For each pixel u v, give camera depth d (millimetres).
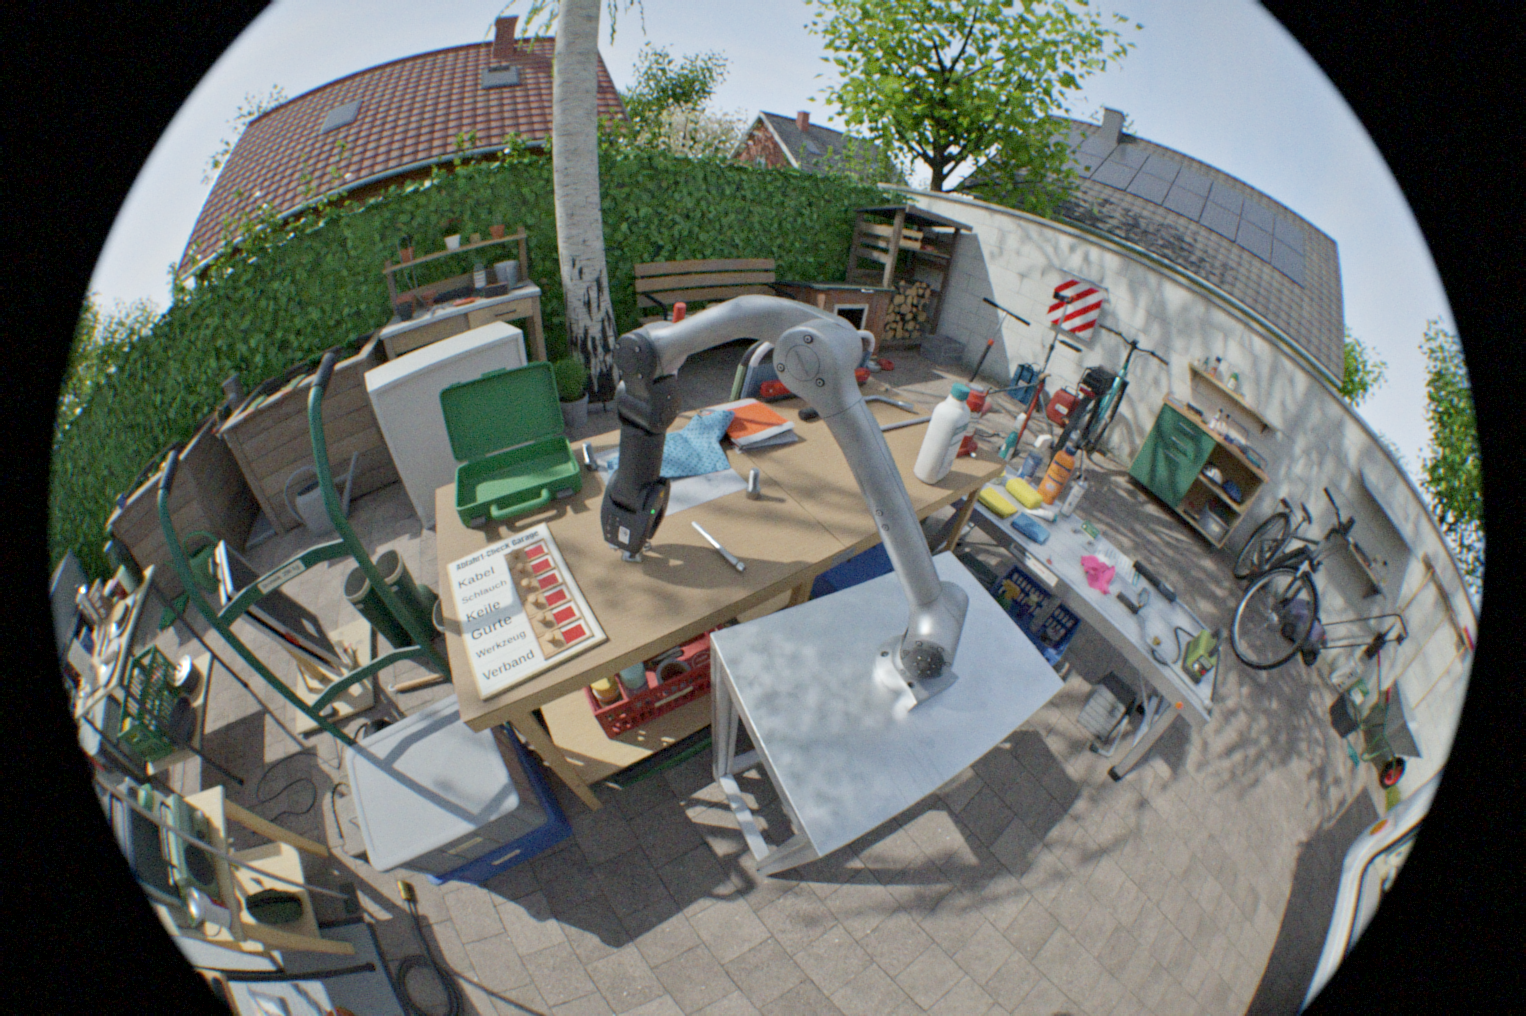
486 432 815
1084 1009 451
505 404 822
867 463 399
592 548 717
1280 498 1760
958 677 526
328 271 1370
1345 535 1123
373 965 381
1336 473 1177
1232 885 560
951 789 1114
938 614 457
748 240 3159
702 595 670
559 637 565
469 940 594
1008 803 1066
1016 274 3323
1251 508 2047
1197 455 2152
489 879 754
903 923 804
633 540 625
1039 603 1610
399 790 552
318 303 1441
